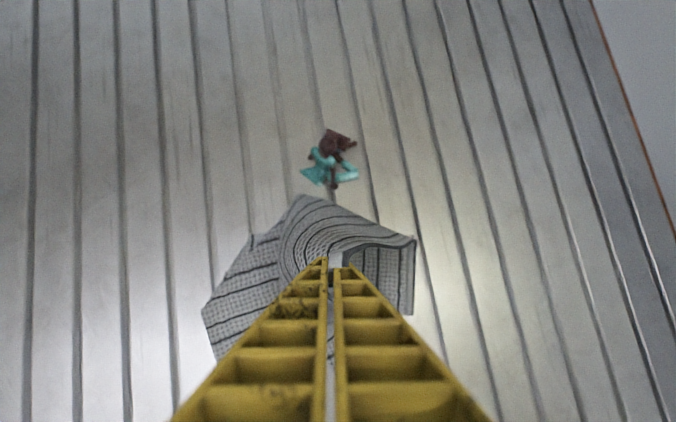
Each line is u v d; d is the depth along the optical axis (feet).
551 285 1.530
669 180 1.631
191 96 1.585
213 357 1.356
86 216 1.432
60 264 1.384
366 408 0.287
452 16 1.800
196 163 1.519
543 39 1.834
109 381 1.308
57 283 1.368
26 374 1.306
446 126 1.658
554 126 1.707
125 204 1.460
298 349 0.333
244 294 1.358
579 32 1.844
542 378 1.440
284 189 1.526
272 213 1.498
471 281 1.506
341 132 1.607
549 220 1.596
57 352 1.315
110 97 1.553
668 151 1.617
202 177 1.510
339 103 1.639
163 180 1.520
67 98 1.536
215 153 1.536
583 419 1.440
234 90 1.610
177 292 1.397
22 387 1.284
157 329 1.361
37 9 1.651
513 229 1.572
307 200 1.351
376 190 1.560
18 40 1.576
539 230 1.582
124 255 1.449
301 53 1.680
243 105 1.600
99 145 1.501
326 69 1.672
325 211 1.177
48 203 1.431
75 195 1.462
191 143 1.537
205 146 1.580
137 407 1.297
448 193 1.606
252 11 1.709
